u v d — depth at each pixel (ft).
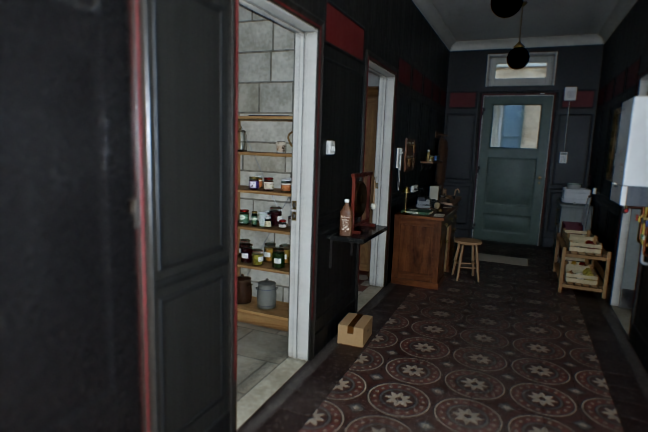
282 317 12.136
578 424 8.470
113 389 5.364
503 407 8.946
